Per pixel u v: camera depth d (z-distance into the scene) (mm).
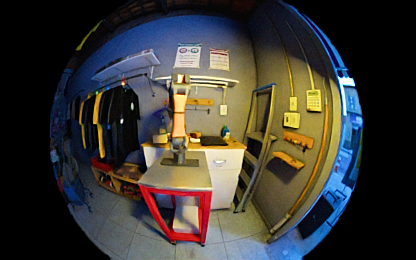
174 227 481
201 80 914
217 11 706
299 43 244
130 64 741
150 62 835
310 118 415
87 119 516
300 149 514
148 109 1060
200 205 785
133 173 947
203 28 843
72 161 300
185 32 844
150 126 1106
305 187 385
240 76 1065
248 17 661
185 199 857
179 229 481
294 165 468
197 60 980
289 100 613
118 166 1002
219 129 1187
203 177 387
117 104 609
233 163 807
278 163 757
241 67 1038
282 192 615
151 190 307
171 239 431
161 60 933
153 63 883
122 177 816
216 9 649
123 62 635
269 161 899
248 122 1107
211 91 1084
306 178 402
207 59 988
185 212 652
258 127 1152
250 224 708
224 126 1130
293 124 569
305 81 388
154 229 585
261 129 1086
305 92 421
